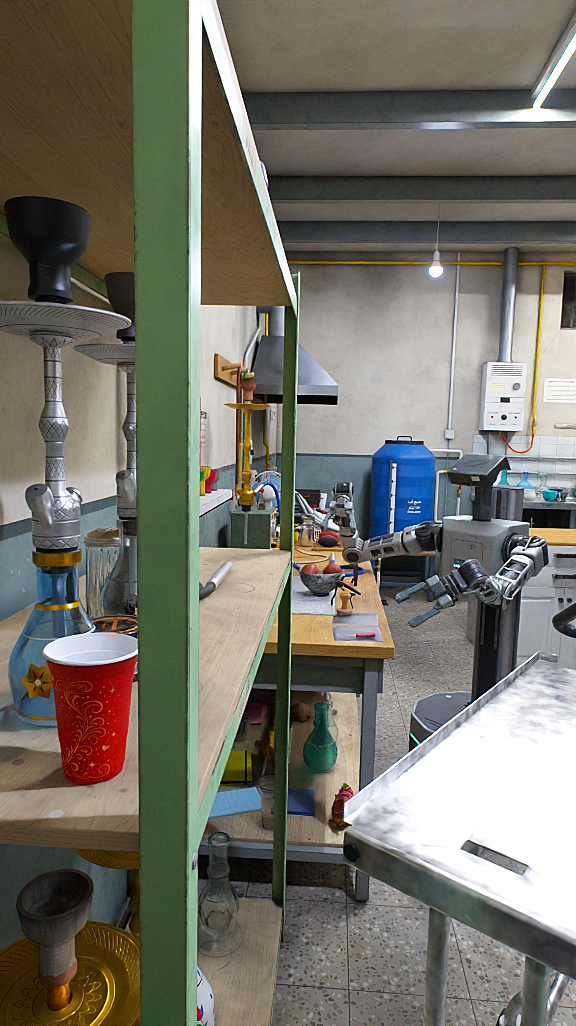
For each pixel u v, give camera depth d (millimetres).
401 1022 1523
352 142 3584
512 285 5480
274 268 1217
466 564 1787
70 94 607
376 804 817
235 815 2058
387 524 5420
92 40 522
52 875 729
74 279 1302
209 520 2816
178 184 405
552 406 5728
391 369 5781
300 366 4000
